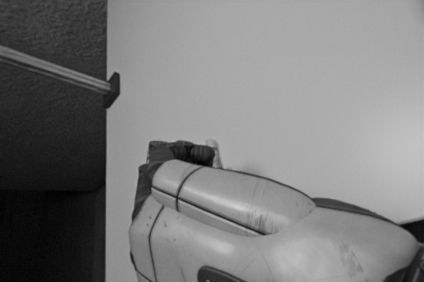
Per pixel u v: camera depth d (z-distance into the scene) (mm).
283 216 69
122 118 439
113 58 547
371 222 64
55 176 2057
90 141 1653
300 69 195
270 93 212
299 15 206
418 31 143
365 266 56
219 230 78
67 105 1267
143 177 128
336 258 59
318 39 189
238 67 247
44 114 1294
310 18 198
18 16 809
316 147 173
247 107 228
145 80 401
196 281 77
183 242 80
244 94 234
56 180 2140
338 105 168
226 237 75
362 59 162
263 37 231
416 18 145
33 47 924
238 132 229
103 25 903
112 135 457
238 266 70
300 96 190
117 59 526
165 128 325
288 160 186
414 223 732
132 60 462
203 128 268
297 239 65
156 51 394
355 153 154
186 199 82
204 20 311
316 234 63
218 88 263
